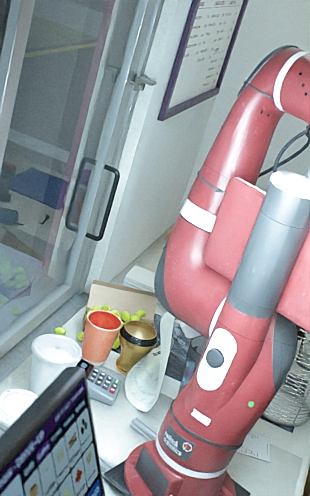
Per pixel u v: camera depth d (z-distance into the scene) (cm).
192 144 225.8
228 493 129.5
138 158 175.3
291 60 115.9
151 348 157.2
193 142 226.0
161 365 150.4
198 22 175.5
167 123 187.6
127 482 126.3
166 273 128.4
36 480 77.6
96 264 184.3
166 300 129.1
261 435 154.7
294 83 114.5
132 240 202.6
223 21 198.4
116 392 150.7
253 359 115.1
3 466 71.7
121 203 177.1
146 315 176.9
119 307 175.6
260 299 109.6
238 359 113.6
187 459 120.2
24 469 75.3
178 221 129.2
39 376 136.9
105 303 174.9
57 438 82.1
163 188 212.7
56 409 81.9
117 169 173.3
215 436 118.2
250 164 123.4
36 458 77.6
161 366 150.2
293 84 114.6
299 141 226.6
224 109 231.3
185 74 183.4
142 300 176.6
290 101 116.0
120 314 175.7
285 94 116.2
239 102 121.3
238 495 132.5
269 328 118.0
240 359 113.7
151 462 125.1
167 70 168.7
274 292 109.5
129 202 183.7
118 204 176.6
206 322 123.0
